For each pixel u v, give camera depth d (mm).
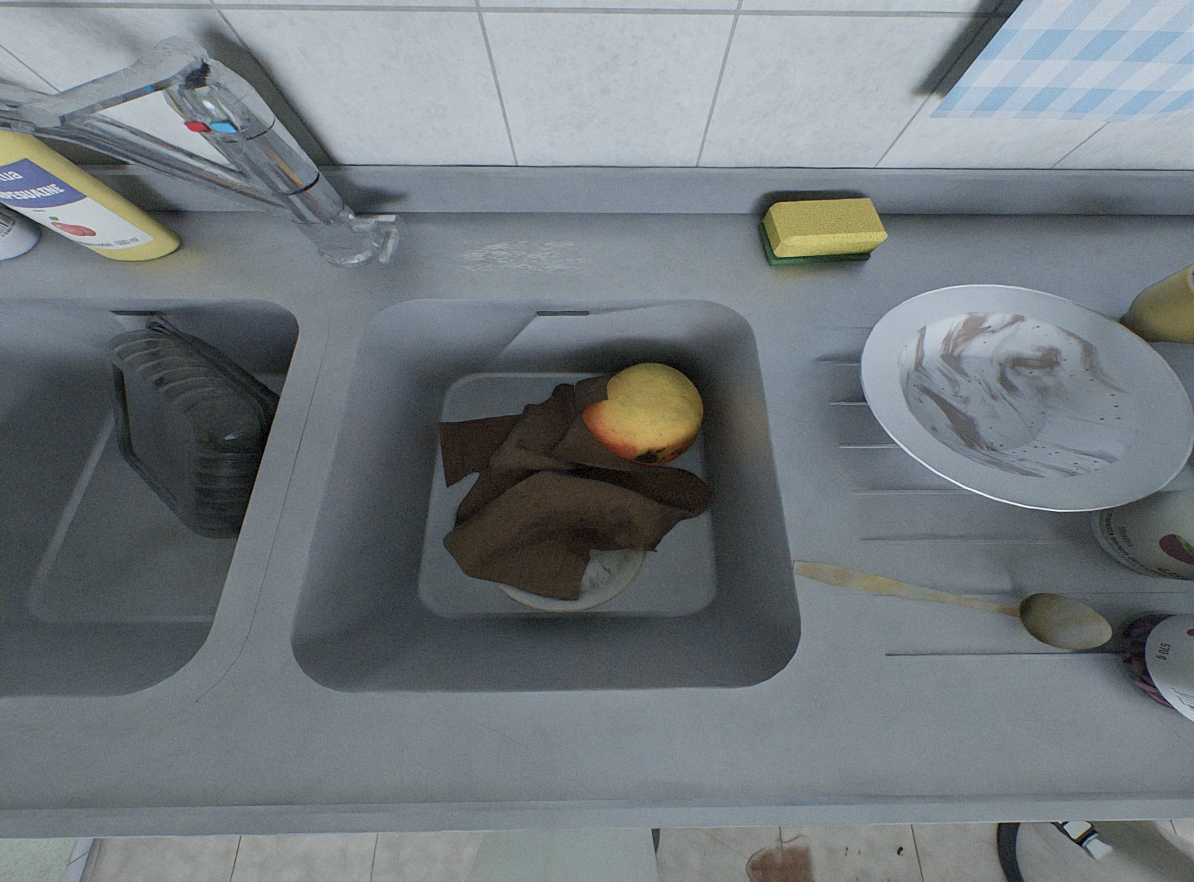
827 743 236
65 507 426
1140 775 232
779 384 316
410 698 240
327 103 285
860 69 266
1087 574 270
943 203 365
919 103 288
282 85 273
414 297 340
